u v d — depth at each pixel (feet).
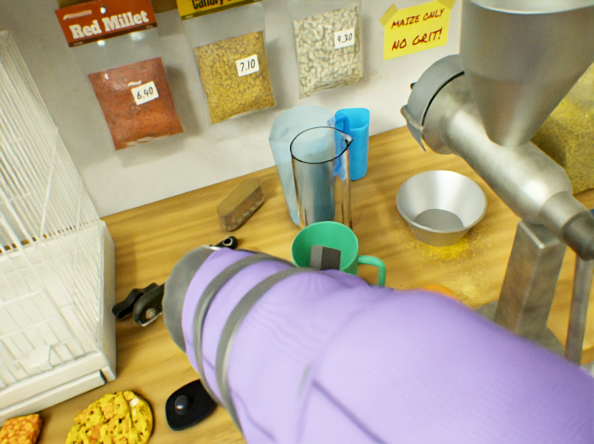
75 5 2.126
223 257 0.942
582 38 1.273
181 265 1.085
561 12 1.218
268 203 2.726
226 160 2.927
